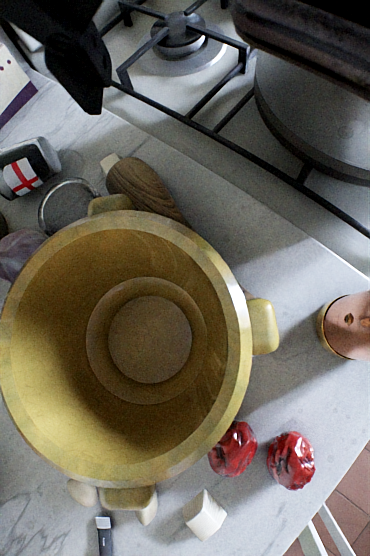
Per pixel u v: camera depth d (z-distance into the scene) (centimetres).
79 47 7.4
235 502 17.9
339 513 84.5
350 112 15.0
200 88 29.9
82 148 27.2
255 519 17.4
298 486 15.7
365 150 16.9
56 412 13.6
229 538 17.3
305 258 21.7
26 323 14.2
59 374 15.8
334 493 86.5
